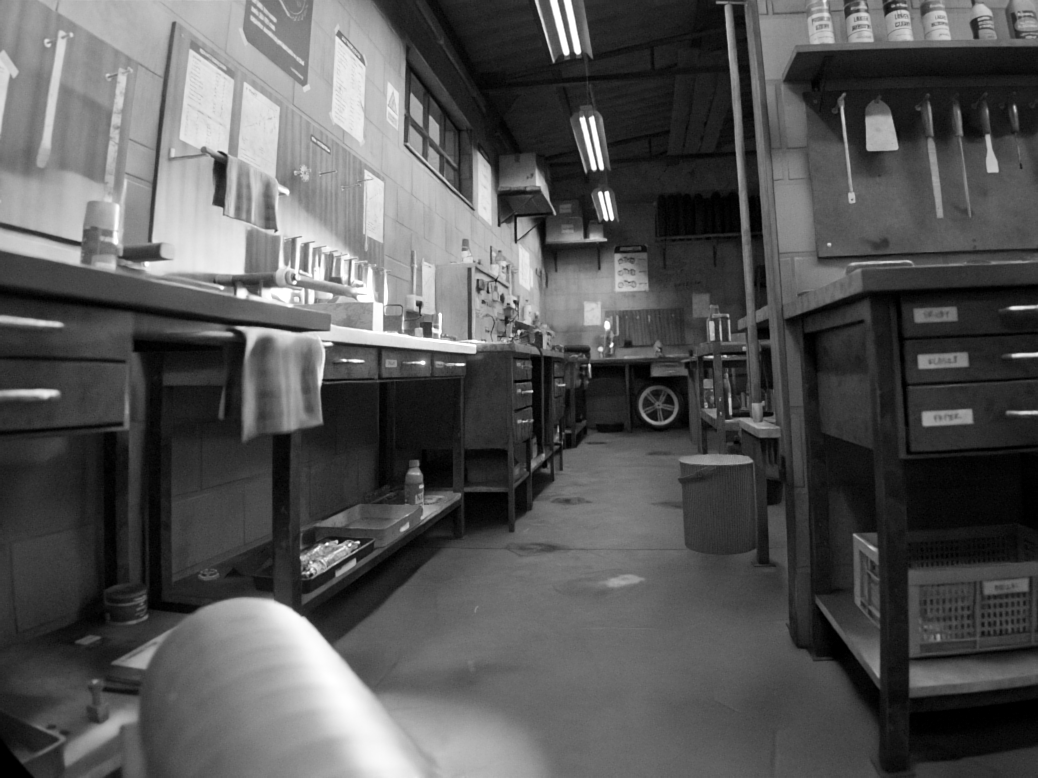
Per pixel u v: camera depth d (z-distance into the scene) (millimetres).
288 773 332
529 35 4805
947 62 1564
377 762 352
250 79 1929
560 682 1386
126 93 1407
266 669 465
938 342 1029
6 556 1041
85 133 1284
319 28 2426
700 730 1158
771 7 1732
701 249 7895
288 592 1205
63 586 1166
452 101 4283
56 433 697
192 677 475
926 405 1018
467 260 3768
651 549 2467
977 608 1063
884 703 985
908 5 1686
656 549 2465
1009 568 1065
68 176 1239
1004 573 1065
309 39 2339
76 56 1251
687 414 7644
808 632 1501
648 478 4102
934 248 1573
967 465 1509
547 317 8010
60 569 1166
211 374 1441
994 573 1067
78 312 731
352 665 1467
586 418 7052
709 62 4734
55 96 1151
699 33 4851
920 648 1073
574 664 1479
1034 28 1512
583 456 5242
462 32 4546
